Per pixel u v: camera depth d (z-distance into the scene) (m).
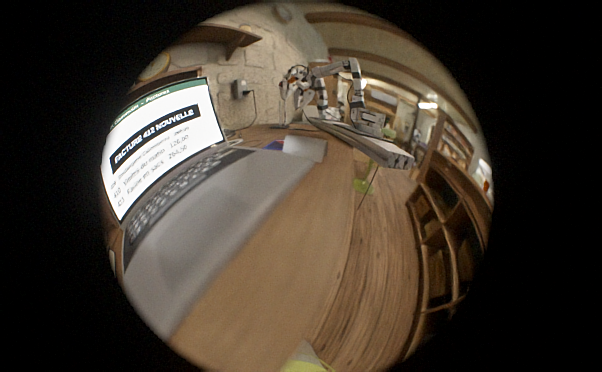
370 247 0.782
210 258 0.052
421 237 0.650
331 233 0.088
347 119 1.926
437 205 0.551
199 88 0.117
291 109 1.024
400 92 1.916
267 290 0.055
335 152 0.228
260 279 0.060
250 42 0.182
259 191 0.101
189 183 0.112
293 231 0.090
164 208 0.075
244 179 0.116
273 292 0.054
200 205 0.085
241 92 0.421
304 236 0.087
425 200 0.781
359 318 0.371
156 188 0.101
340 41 0.633
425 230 0.696
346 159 0.203
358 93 0.212
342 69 0.201
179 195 0.092
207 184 0.110
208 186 0.107
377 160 0.201
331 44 0.816
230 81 0.351
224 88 0.357
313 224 0.095
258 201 0.092
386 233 0.863
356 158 2.103
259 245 0.079
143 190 0.074
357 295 0.509
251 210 0.084
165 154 0.108
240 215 0.080
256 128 0.505
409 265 0.565
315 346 0.253
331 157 0.205
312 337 0.313
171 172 0.128
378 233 0.874
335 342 0.260
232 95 0.421
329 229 0.091
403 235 0.812
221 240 0.063
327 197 0.121
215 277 0.051
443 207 0.500
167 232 0.056
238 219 0.077
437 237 0.452
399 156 0.173
